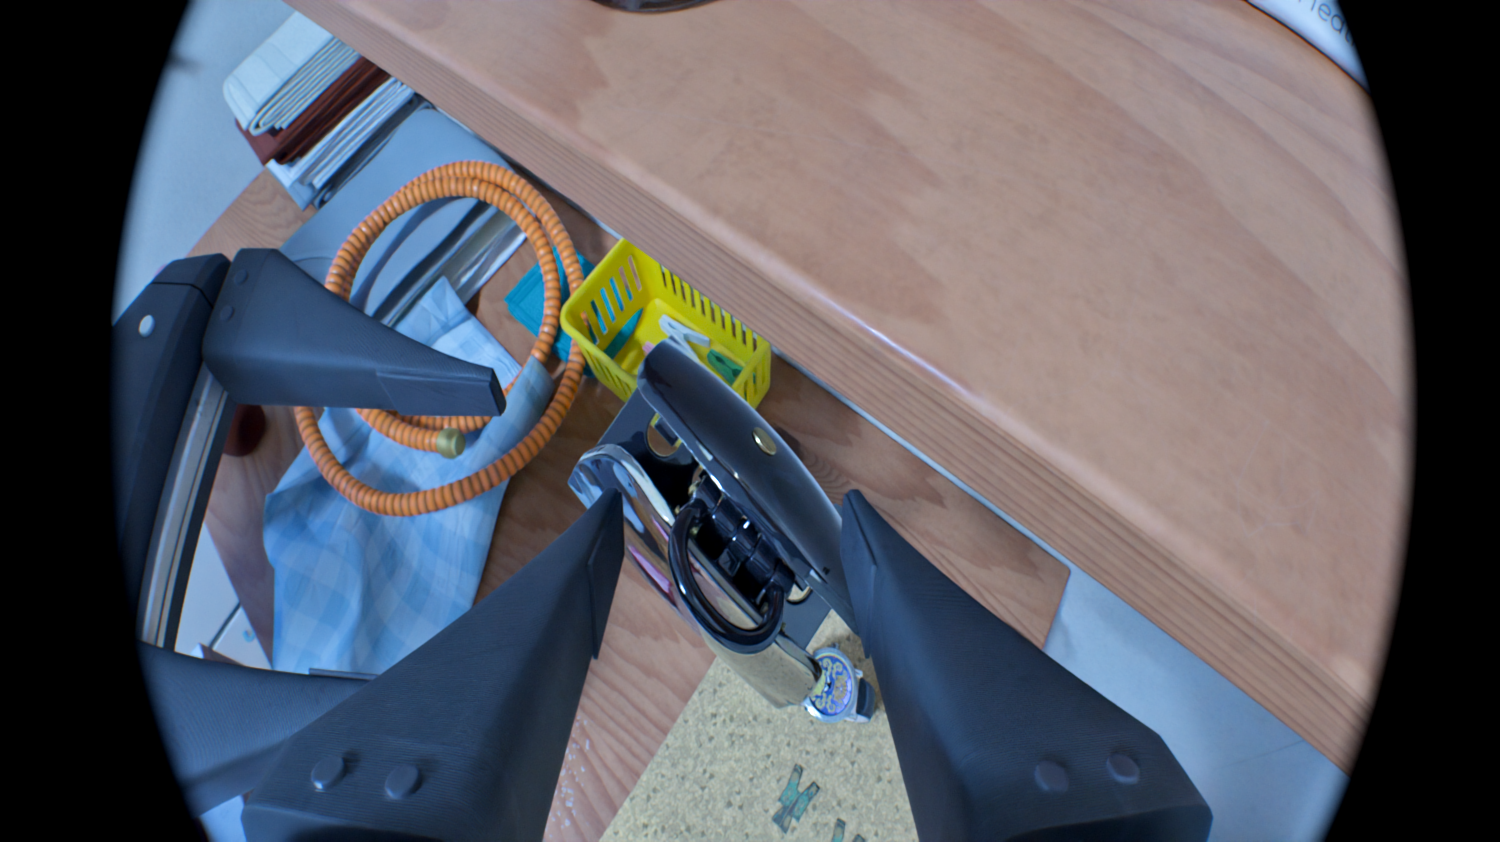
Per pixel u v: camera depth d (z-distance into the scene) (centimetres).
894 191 10.1
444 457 53.2
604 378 59.2
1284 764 45.9
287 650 48.0
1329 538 7.0
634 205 11.3
